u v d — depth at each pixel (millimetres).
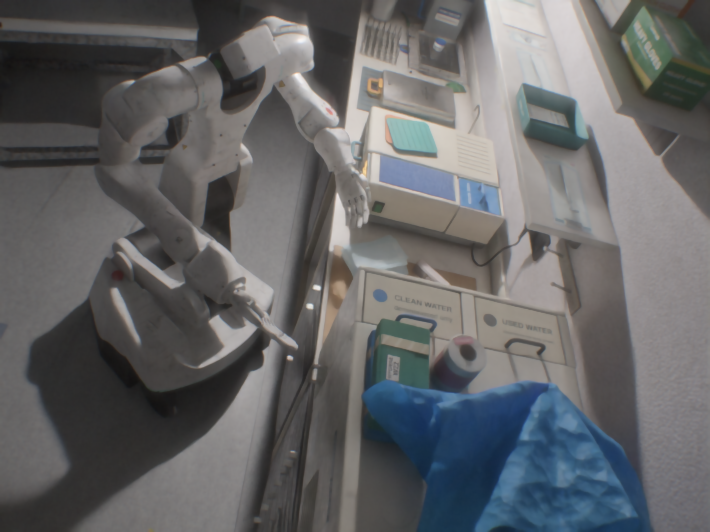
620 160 1240
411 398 802
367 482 839
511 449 843
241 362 2321
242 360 2328
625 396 1052
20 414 1954
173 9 2351
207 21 3772
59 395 2032
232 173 1540
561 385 1056
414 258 1708
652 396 983
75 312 2246
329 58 3912
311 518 982
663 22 979
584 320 1239
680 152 1053
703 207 965
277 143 3213
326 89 3673
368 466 854
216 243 1202
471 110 2317
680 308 966
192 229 1194
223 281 1162
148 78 1101
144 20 2246
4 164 2586
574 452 831
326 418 1073
